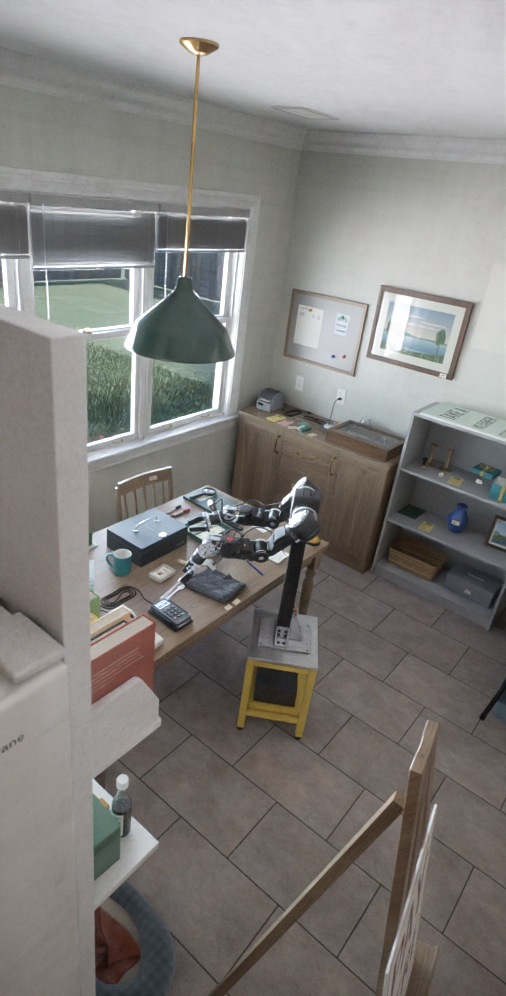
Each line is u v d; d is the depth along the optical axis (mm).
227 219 3647
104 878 1319
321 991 1950
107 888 1302
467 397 3744
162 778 2581
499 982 2027
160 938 1920
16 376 660
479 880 2332
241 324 4126
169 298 2134
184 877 2224
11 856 822
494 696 3026
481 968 2059
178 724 2847
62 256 2879
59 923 1001
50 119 2589
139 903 2039
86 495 720
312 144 3853
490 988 2009
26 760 767
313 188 3965
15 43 2165
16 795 779
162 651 2213
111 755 1088
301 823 2464
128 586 2535
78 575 763
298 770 2690
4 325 644
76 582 765
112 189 2940
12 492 751
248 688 2720
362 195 3771
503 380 3575
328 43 1642
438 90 2091
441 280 3625
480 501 3866
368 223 3802
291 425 4217
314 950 2054
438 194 3485
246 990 1931
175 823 2407
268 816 2476
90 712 899
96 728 1017
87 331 3279
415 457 3935
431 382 3862
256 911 2145
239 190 3637
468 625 3777
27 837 834
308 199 4012
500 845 2471
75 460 685
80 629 807
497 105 2233
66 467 678
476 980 2025
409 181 3565
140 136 2964
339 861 1162
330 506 4140
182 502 3259
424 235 3606
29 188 2625
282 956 2028
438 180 3461
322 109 2859
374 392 4144
